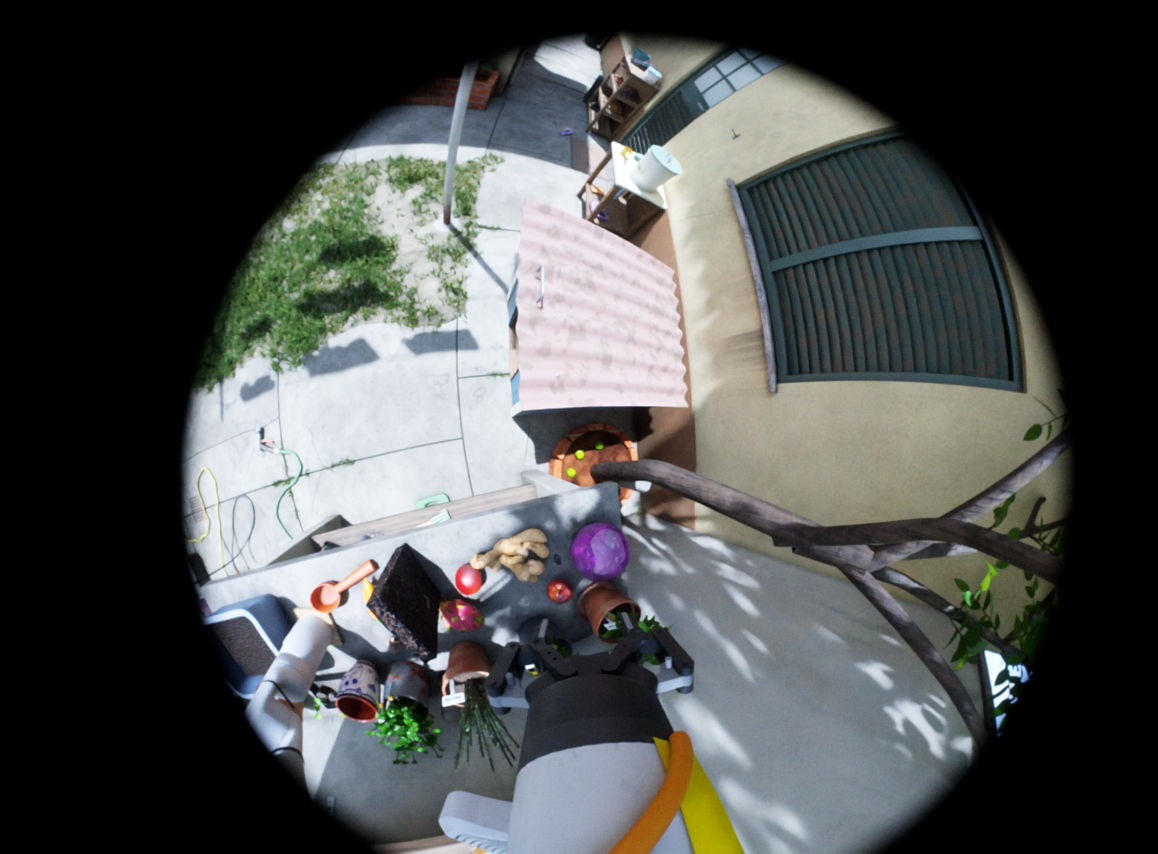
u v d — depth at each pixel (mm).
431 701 395
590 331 743
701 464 1367
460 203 660
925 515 473
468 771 240
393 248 560
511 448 1275
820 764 205
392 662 350
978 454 278
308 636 168
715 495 634
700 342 1166
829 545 372
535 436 1350
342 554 290
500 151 607
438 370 950
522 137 614
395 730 214
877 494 635
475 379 1083
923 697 193
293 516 503
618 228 1192
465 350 1014
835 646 501
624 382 875
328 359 542
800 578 877
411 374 865
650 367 983
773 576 937
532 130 611
